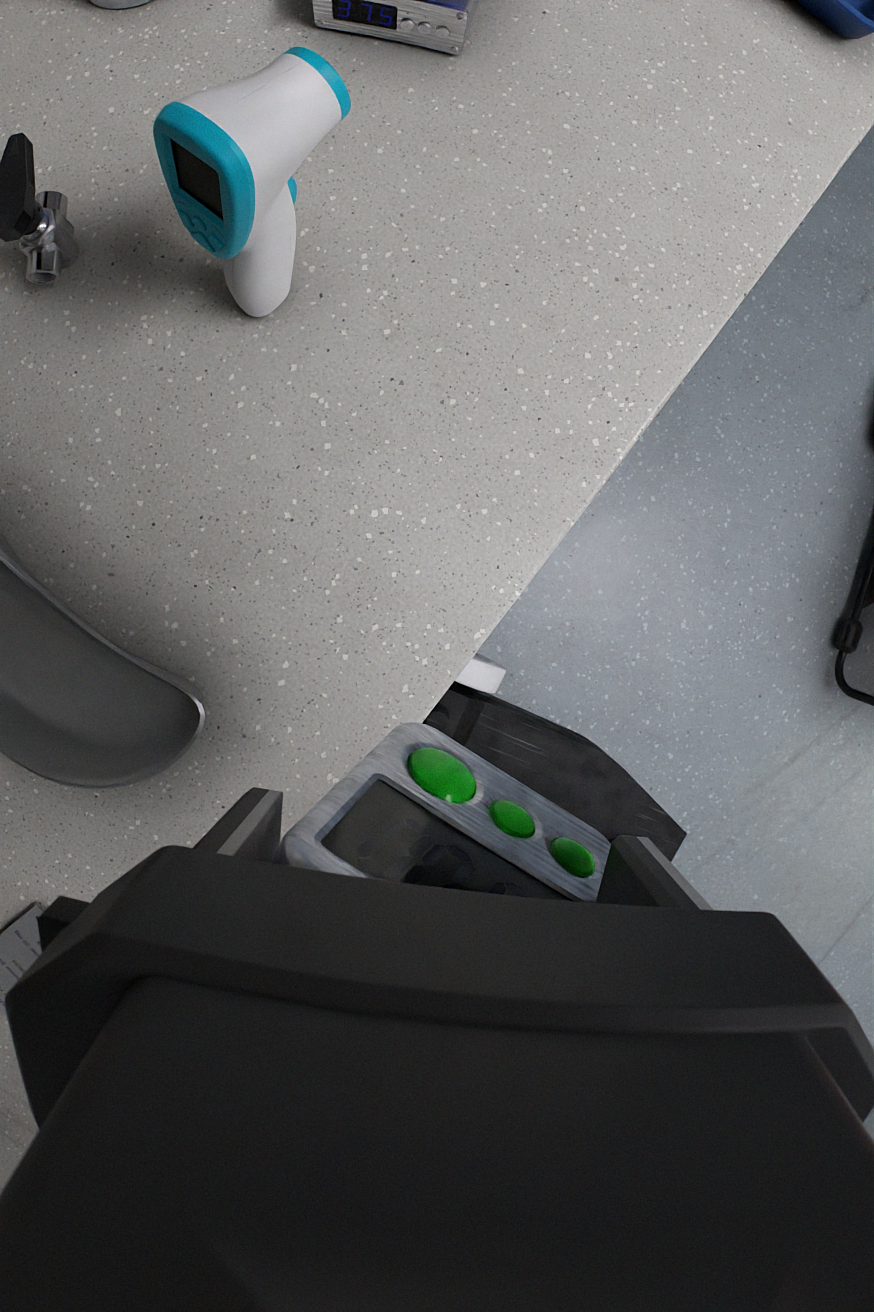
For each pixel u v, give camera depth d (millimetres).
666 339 333
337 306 315
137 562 325
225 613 334
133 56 276
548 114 307
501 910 82
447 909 80
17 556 313
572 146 311
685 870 1386
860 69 313
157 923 67
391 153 303
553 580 1259
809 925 1453
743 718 1344
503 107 304
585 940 77
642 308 330
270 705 343
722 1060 60
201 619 333
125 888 74
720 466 1257
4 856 340
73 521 318
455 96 300
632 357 333
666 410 1230
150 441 316
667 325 332
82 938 63
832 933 1467
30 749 304
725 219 325
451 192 310
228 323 311
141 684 331
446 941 73
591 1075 57
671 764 1342
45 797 338
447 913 79
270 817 136
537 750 1128
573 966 71
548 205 316
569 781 1142
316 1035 58
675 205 321
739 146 318
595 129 310
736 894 1411
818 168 324
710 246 327
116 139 285
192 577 329
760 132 317
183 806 346
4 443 307
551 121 307
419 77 296
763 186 323
